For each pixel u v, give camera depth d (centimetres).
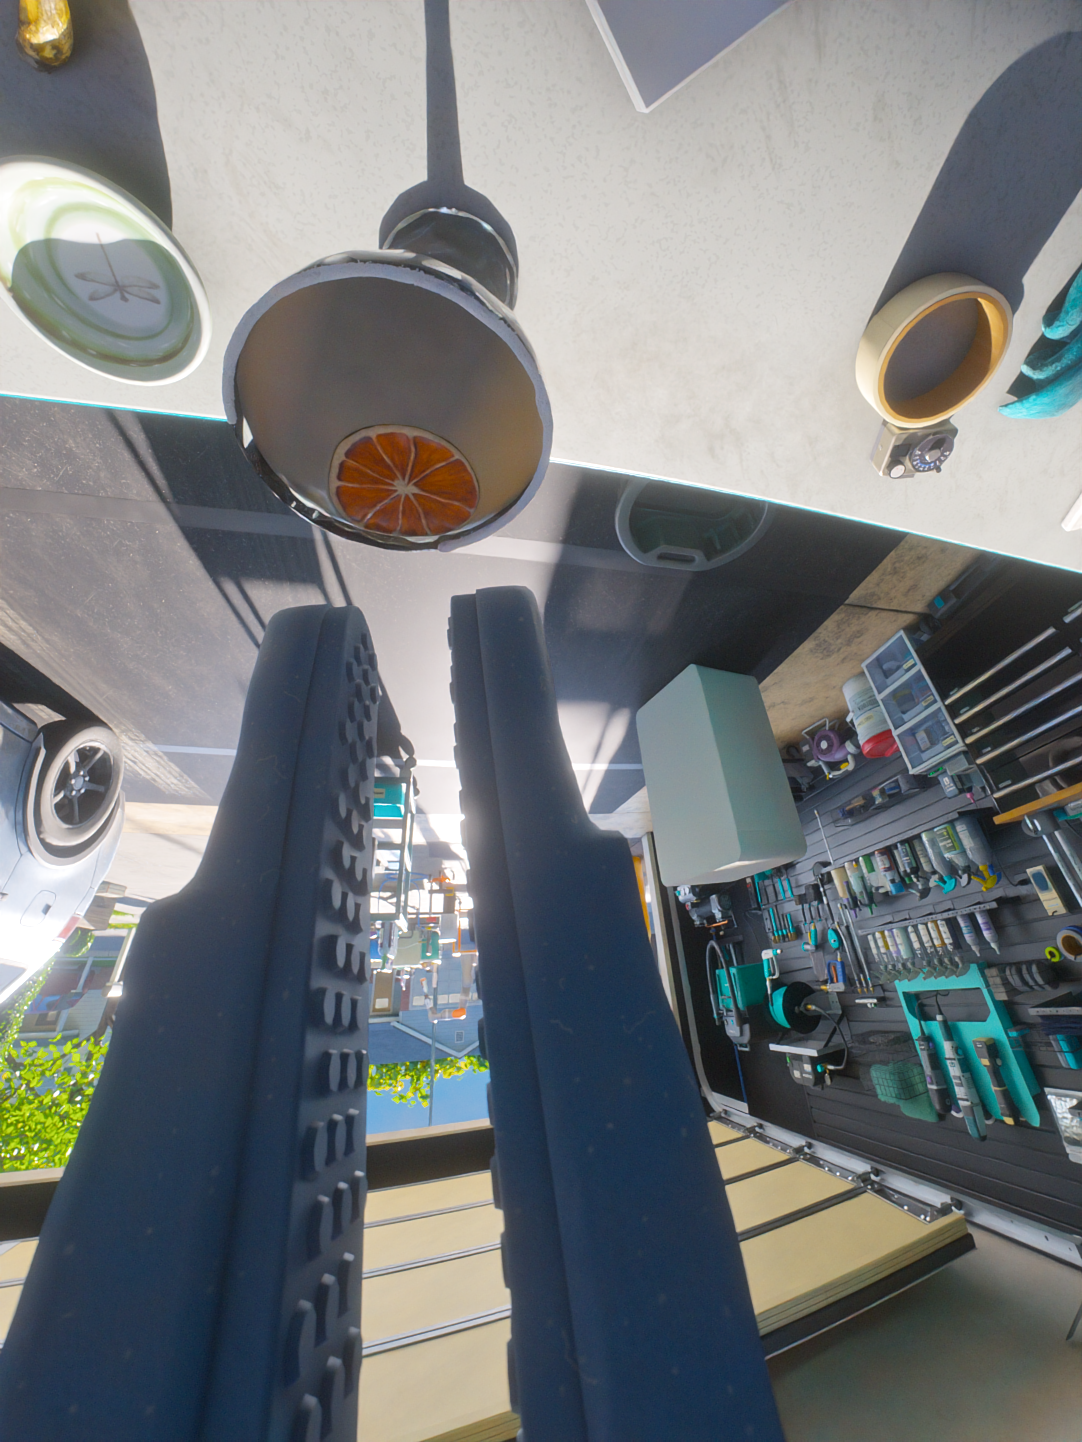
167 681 193.7
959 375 28.4
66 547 132.1
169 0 13.8
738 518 150.7
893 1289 132.9
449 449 14.7
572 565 166.2
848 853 286.6
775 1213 178.9
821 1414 113.8
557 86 17.2
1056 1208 152.7
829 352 27.5
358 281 10.7
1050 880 173.0
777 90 17.7
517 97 17.3
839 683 260.8
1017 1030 171.2
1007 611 169.7
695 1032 358.0
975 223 22.1
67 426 104.1
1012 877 191.4
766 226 22.0
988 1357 120.4
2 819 157.2
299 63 15.6
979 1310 137.0
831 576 185.2
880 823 266.5
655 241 22.2
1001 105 18.2
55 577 140.6
